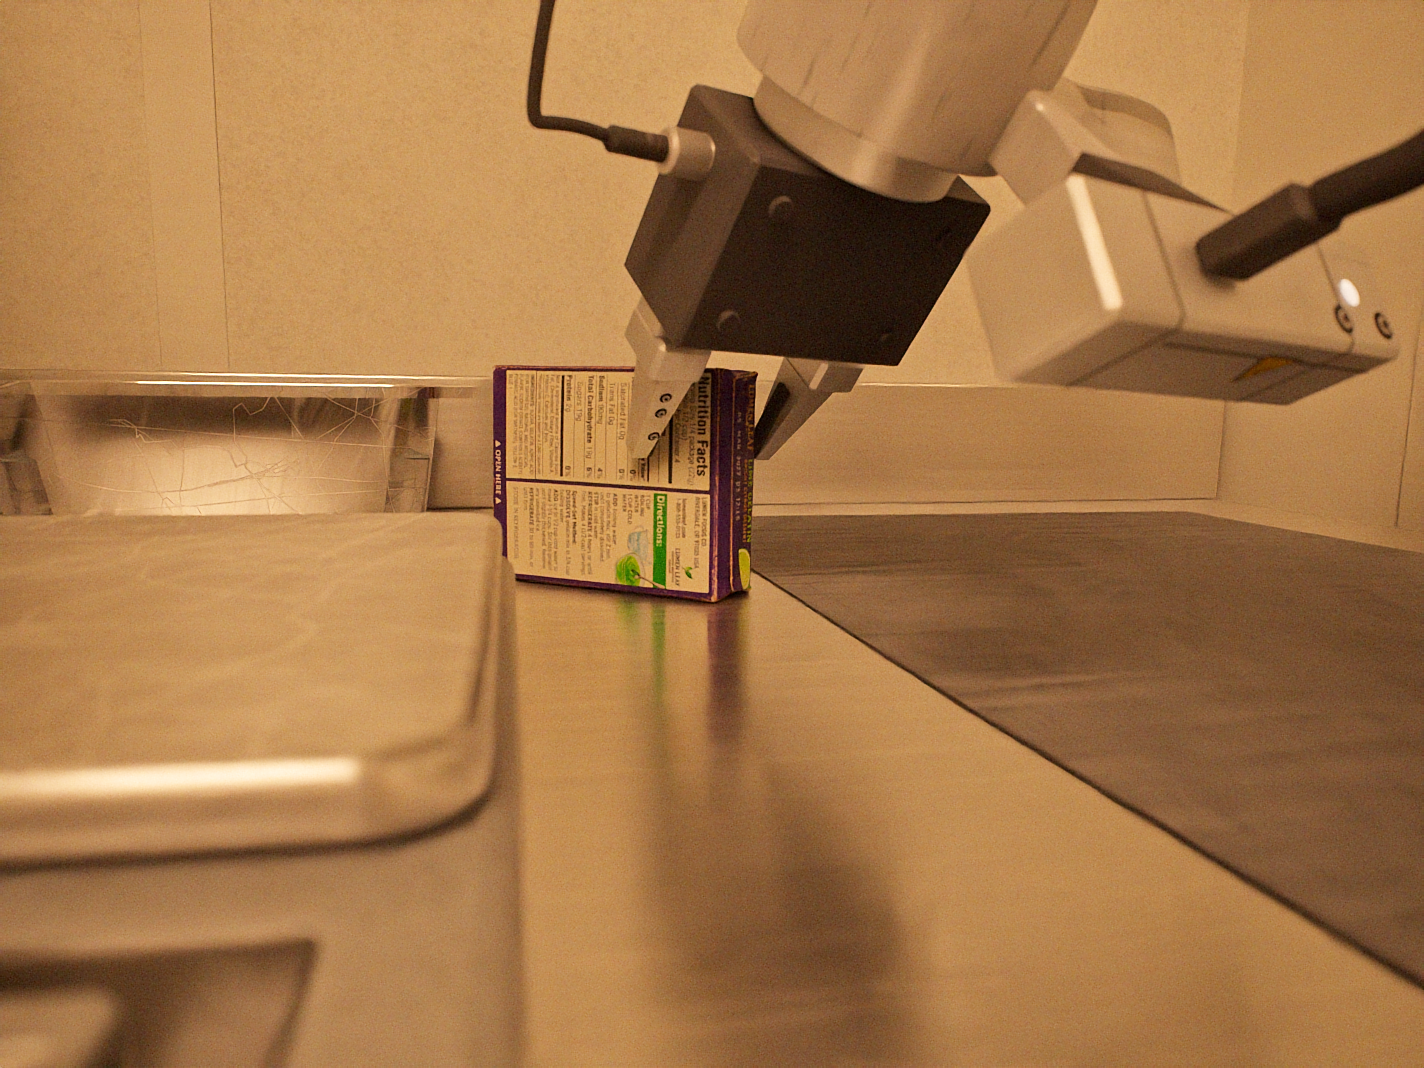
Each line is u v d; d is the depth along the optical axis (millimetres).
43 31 494
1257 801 172
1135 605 328
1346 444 571
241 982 73
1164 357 177
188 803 89
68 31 497
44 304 512
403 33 530
